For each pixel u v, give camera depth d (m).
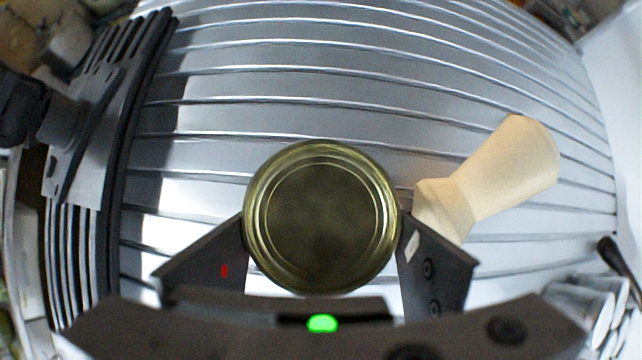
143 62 0.185
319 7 0.245
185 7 0.245
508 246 0.213
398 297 0.204
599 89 0.249
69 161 0.153
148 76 0.215
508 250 0.212
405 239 0.096
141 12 0.246
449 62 0.240
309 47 0.235
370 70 0.233
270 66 0.231
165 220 0.206
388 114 0.239
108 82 0.166
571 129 0.241
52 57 0.425
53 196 0.147
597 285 0.147
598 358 0.093
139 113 0.217
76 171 0.162
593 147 0.243
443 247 0.062
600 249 0.197
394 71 0.234
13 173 0.272
